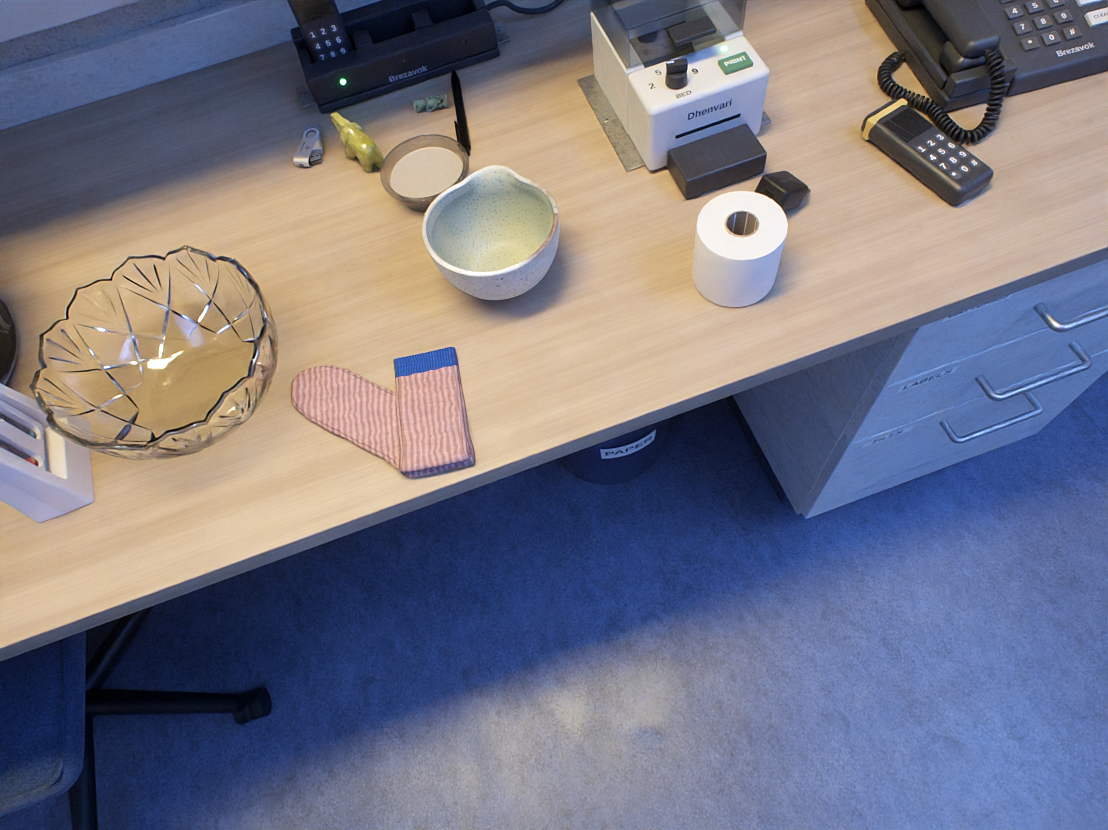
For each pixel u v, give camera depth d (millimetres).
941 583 1292
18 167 910
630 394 679
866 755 1186
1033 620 1250
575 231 773
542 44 912
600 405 677
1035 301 782
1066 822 1120
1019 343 875
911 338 761
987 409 1064
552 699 1274
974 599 1275
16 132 940
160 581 645
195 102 932
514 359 709
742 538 1365
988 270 698
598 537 1395
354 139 814
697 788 1190
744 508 1390
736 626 1296
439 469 656
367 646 1349
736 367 680
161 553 657
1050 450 1379
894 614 1277
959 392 956
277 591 1415
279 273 790
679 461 1447
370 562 1421
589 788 1206
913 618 1271
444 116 873
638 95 739
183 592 661
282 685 1334
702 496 1410
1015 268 695
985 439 1207
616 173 803
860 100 813
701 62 745
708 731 1225
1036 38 781
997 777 1155
